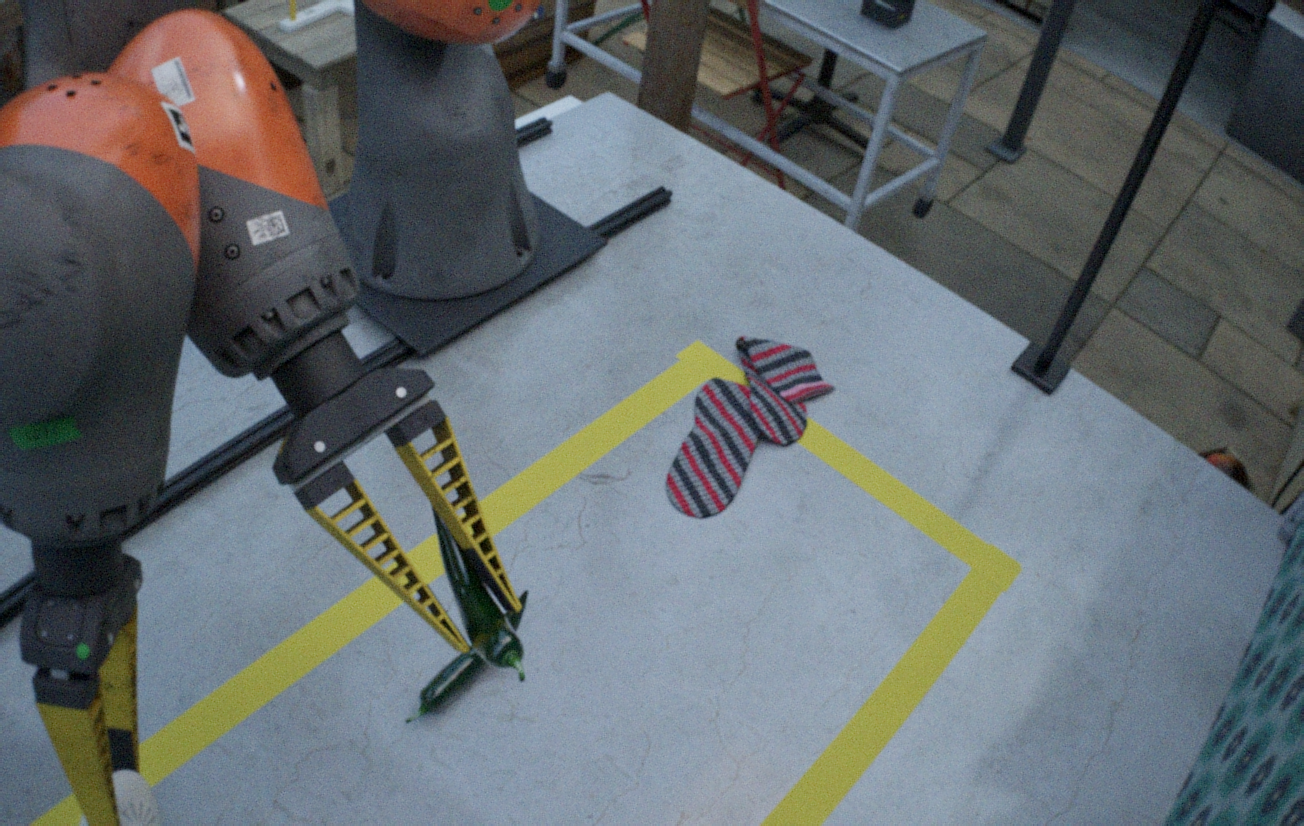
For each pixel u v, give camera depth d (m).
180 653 0.806
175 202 0.389
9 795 0.679
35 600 0.421
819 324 1.197
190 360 1.033
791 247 1.291
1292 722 0.646
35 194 0.318
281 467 0.526
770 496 1.012
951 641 0.919
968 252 2.866
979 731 0.857
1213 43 4.558
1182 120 3.782
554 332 1.130
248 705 0.786
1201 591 0.992
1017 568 0.986
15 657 0.767
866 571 0.963
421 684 0.825
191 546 0.880
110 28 0.528
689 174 1.374
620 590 0.916
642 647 0.879
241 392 1.013
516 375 1.079
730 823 0.777
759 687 0.865
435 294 1.096
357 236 1.090
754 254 1.271
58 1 0.496
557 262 1.172
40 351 0.329
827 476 1.039
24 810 0.674
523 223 1.139
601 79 3.258
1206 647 0.943
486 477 0.983
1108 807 0.813
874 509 1.017
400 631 0.857
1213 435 2.485
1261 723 0.725
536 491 0.979
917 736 0.848
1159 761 0.848
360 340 1.085
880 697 0.871
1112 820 0.804
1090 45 4.129
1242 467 2.239
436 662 0.842
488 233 1.089
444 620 0.568
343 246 0.546
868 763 0.826
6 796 0.677
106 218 0.349
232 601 0.849
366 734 0.787
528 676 0.845
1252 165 3.640
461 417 1.030
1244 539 1.051
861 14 2.279
